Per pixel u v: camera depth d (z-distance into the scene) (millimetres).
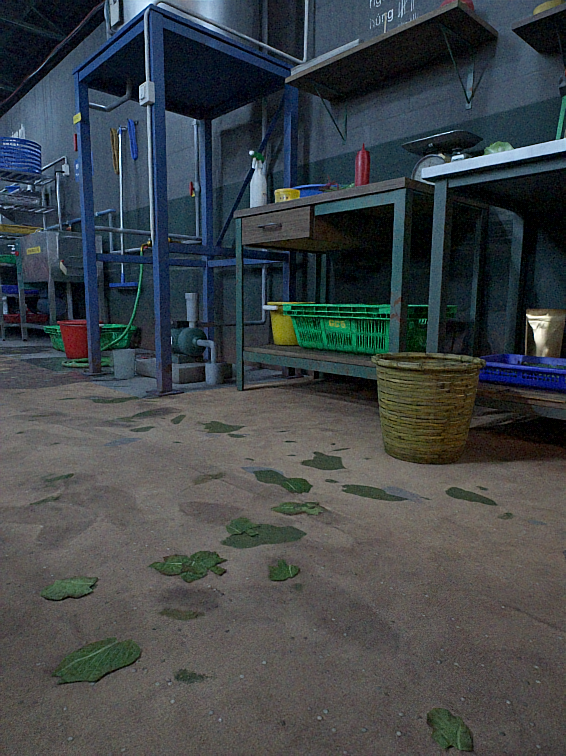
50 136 5113
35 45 5670
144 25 1948
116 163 4051
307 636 615
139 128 3801
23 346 4246
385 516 960
